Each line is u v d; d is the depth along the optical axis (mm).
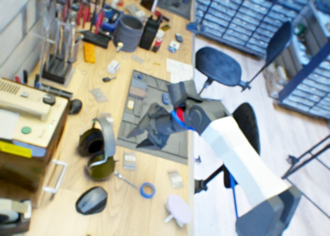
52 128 646
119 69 1338
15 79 921
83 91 1169
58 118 669
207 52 2338
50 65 1148
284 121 3046
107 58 1358
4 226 716
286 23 2101
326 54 2595
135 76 1343
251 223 550
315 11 2955
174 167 1084
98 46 1383
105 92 1209
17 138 603
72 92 1117
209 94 2897
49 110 641
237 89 3134
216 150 607
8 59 868
